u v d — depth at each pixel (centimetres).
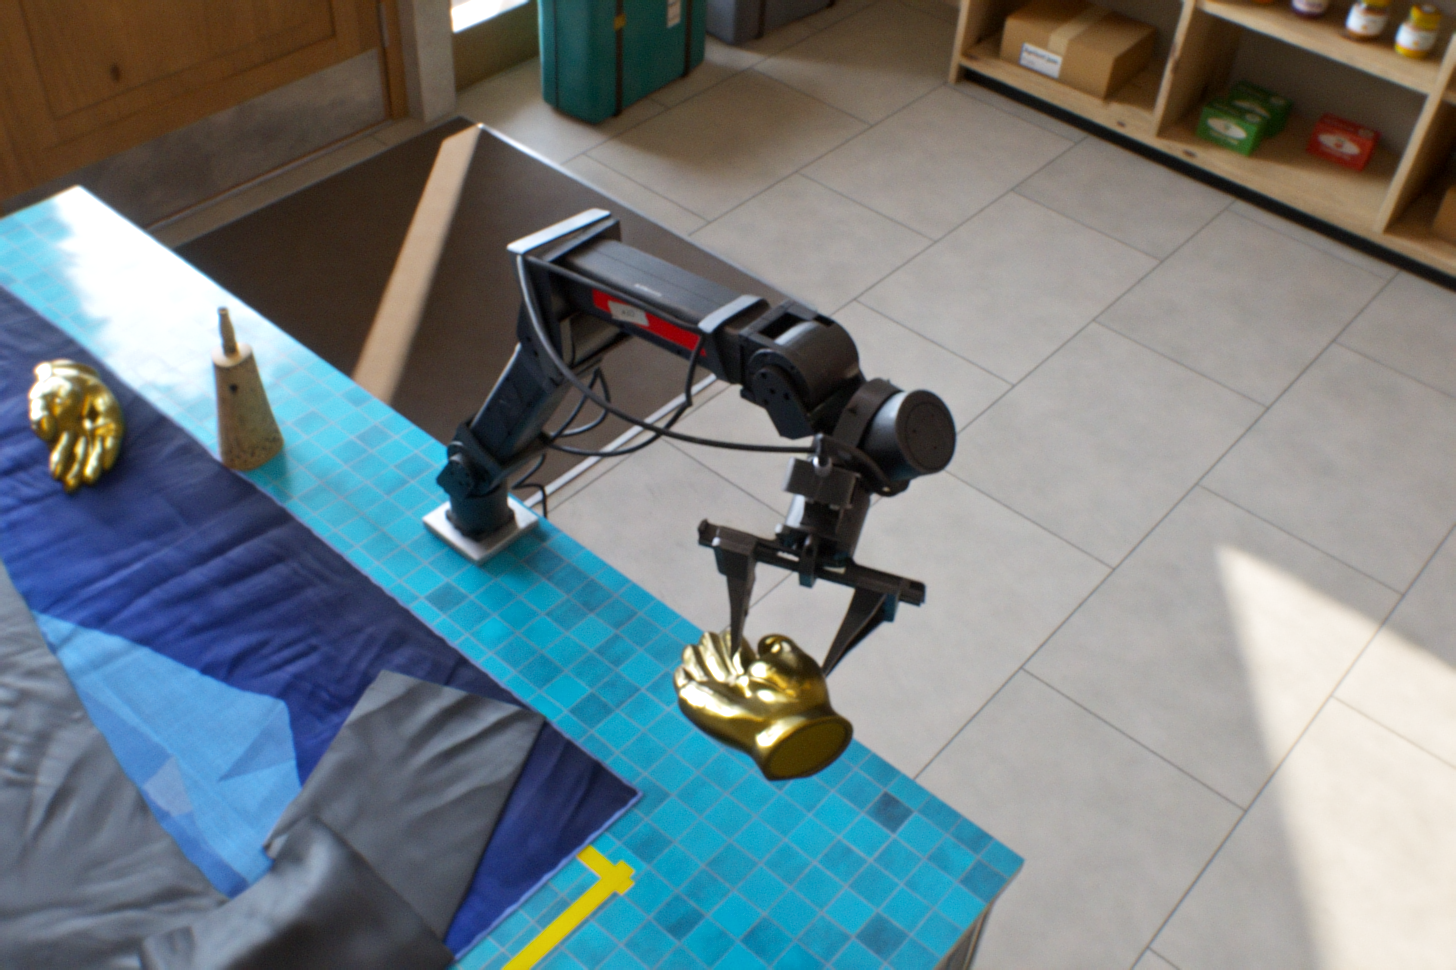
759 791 134.1
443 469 147.1
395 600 148.2
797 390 107.4
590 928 123.3
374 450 164.1
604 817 131.1
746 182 339.5
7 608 144.3
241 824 128.5
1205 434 283.4
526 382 131.4
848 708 230.5
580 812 131.3
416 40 335.8
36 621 143.6
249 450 159.4
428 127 348.3
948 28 401.5
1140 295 315.6
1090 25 363.2
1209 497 270.4
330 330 290.7
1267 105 346.3
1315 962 203.0
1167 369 297.4
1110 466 275.1
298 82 323.1
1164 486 271.9
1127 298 314.5
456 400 277.5
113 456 158.6
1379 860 215.6
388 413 168.7
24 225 191.4
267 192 325.7
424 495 159.4
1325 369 300.3
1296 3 318.5
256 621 145.2
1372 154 342.9
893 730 227.9
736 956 122.1
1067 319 307.9
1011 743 227.3
